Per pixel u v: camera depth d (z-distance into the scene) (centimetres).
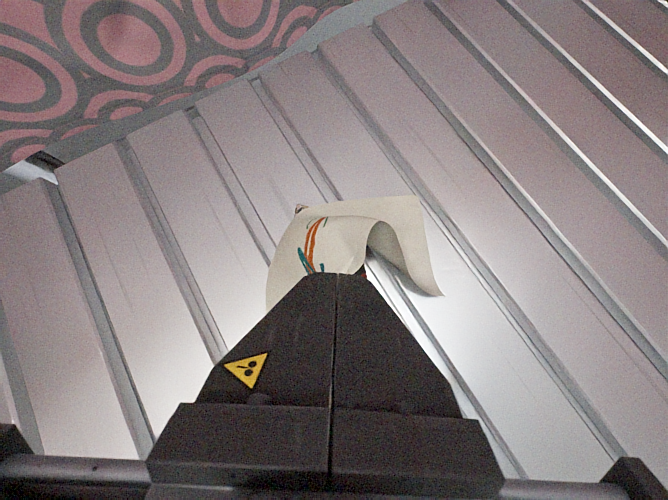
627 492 6.5
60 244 18.0
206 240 18.0
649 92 20.7
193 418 6.0
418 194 20.0
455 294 17.0
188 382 15.8
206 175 19.2
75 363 16.1
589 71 21.3
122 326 16.6
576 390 15.9
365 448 5.8
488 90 20.9
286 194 18.8
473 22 22.6
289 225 17.6
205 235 18.1
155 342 16.4
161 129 20.2
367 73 21.4
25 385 16.7
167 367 16.0
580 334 16.3
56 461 6.1
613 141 19.7
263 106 20.7
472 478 5.5
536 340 16.8
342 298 11.4
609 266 17.3
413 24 22.6
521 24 23.4
